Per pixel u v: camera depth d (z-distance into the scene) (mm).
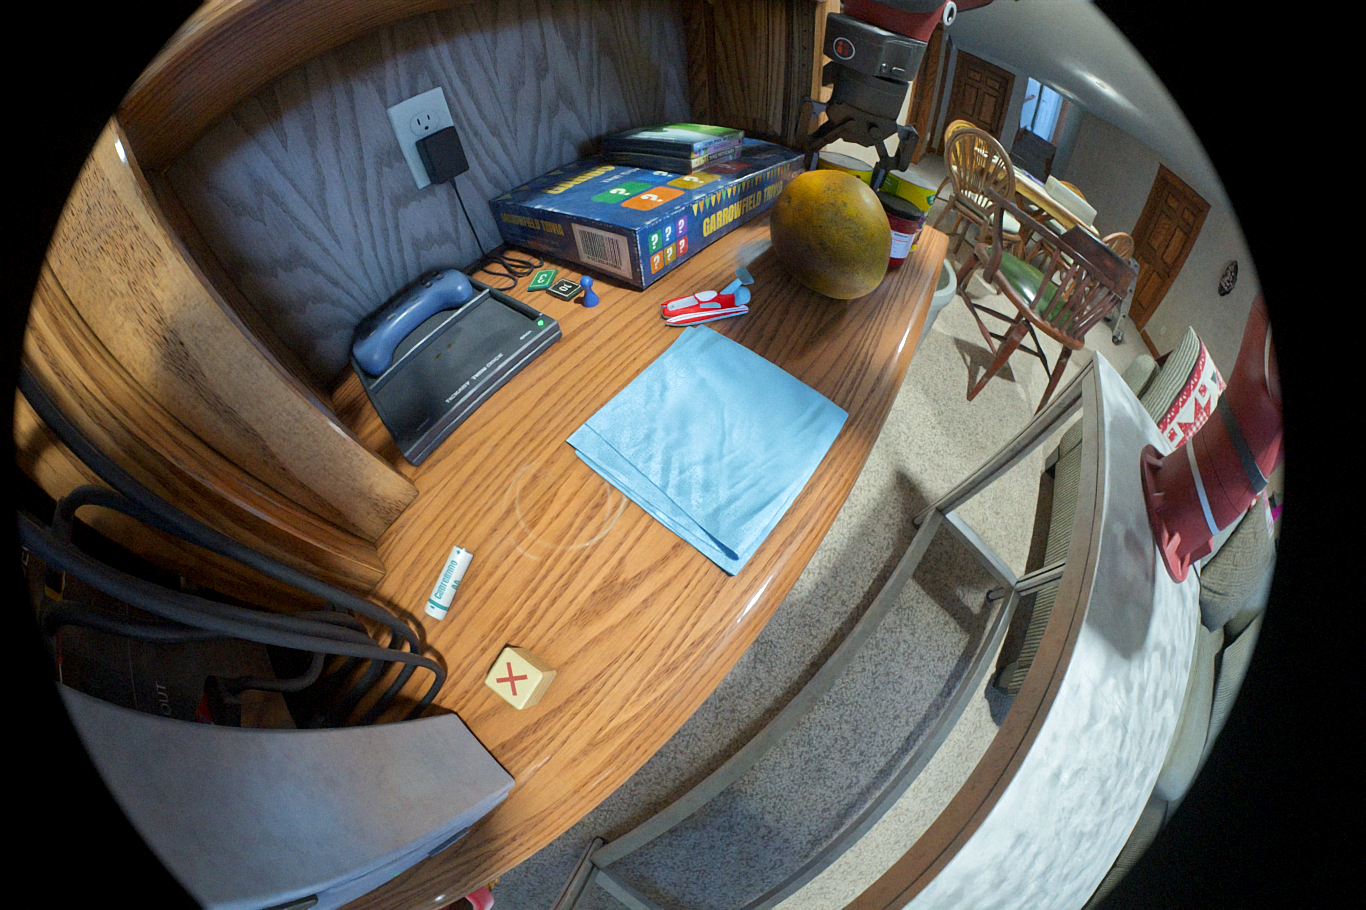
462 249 394
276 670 164
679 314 304
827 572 864
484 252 404
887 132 230
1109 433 196
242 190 127
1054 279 1587
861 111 208
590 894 463
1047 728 99
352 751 79
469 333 320
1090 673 102
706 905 427
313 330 290
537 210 331
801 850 492
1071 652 122
